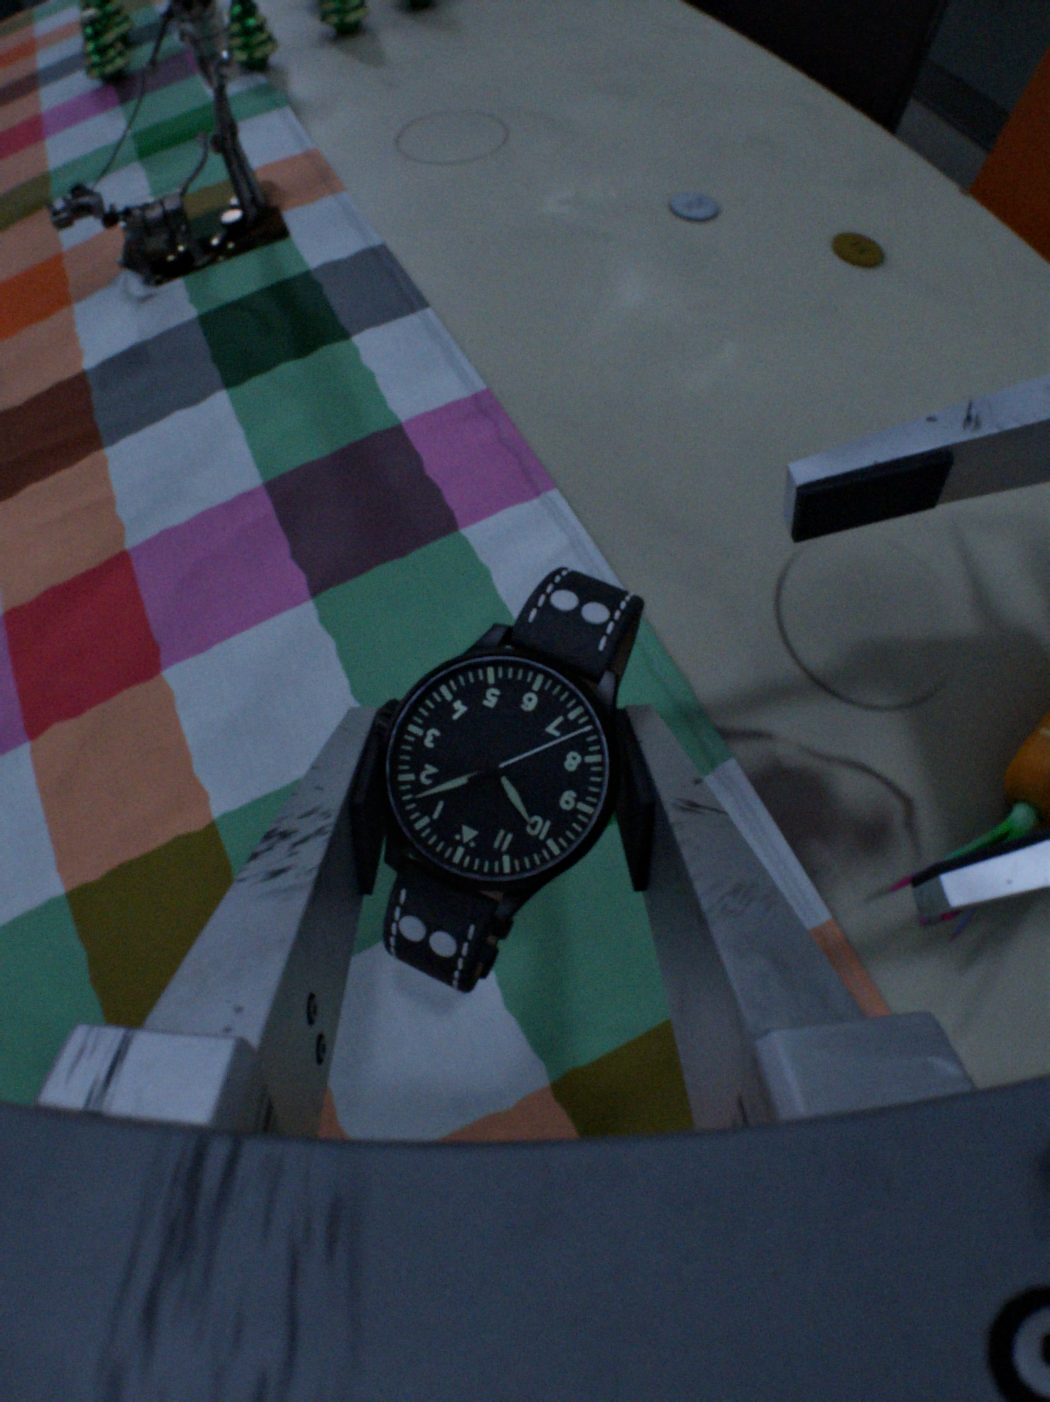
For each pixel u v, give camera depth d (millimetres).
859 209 351
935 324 316
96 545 273
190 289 330
